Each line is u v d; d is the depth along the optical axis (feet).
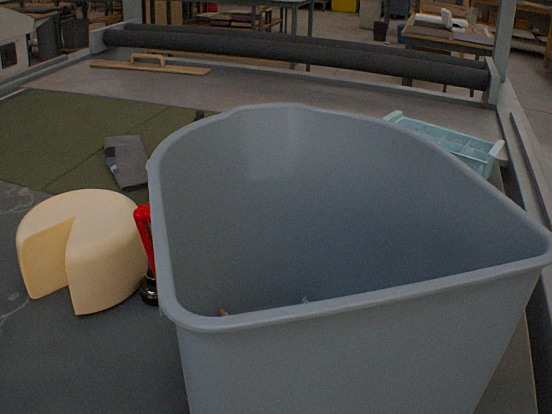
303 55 5.791
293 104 1.939
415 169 1.717
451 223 1.535
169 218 1.566
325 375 1.038
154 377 1.845
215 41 6.112
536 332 2.280
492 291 1.062
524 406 1.725
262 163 1.957
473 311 1.079
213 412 1.014
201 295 1.919
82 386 1.772
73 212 2.248
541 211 3.008
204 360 0.927
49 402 1.686
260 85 5.403
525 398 1.760
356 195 1.956
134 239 2.192
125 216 2.243
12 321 2.045
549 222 2.796
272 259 2.122
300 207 2.043
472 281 0.978
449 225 1.546
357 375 1.072
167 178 1.540
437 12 20.272
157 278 0.955
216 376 0.948
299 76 6.988
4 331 1.984
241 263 2.064
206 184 1.812
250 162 1.936
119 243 2.107
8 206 2.935
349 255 2.059
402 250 1.839
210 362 0.927
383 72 5.573
